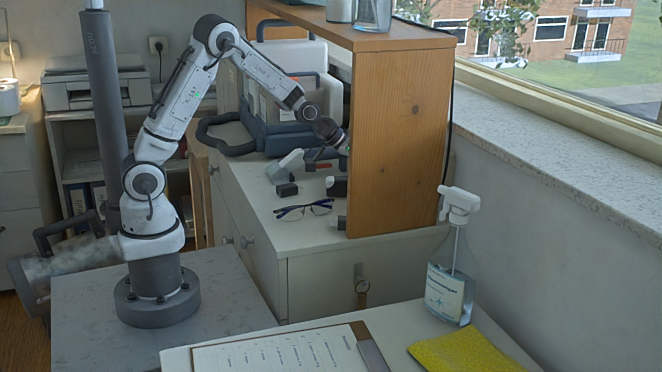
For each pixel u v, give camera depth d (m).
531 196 0.991
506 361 0.957
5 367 2.003
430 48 1.039
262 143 1.514
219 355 0.964
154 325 1.107
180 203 3.025
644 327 0.798
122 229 1.090
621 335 0.839
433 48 1.041
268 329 1.037
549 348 0.996
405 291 1.253
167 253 1.085
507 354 0.988
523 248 1.029
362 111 1.040
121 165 1.067
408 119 1.080
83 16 0.998
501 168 1.061
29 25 2.601
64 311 1.157
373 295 1.226
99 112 1.069
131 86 2.460
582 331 0.914
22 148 2.162
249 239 1.316
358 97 1.026
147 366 1.015
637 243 0.791
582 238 0.889
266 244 1.195
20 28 2.593
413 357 0.976
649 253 0.775
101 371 1.001
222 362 0.949
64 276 1.274
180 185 3.111
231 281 1.269
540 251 0.986
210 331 1.108
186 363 0.951
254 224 1.293
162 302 1.110
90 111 2.443
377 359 0.950
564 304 0.946
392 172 1.115
